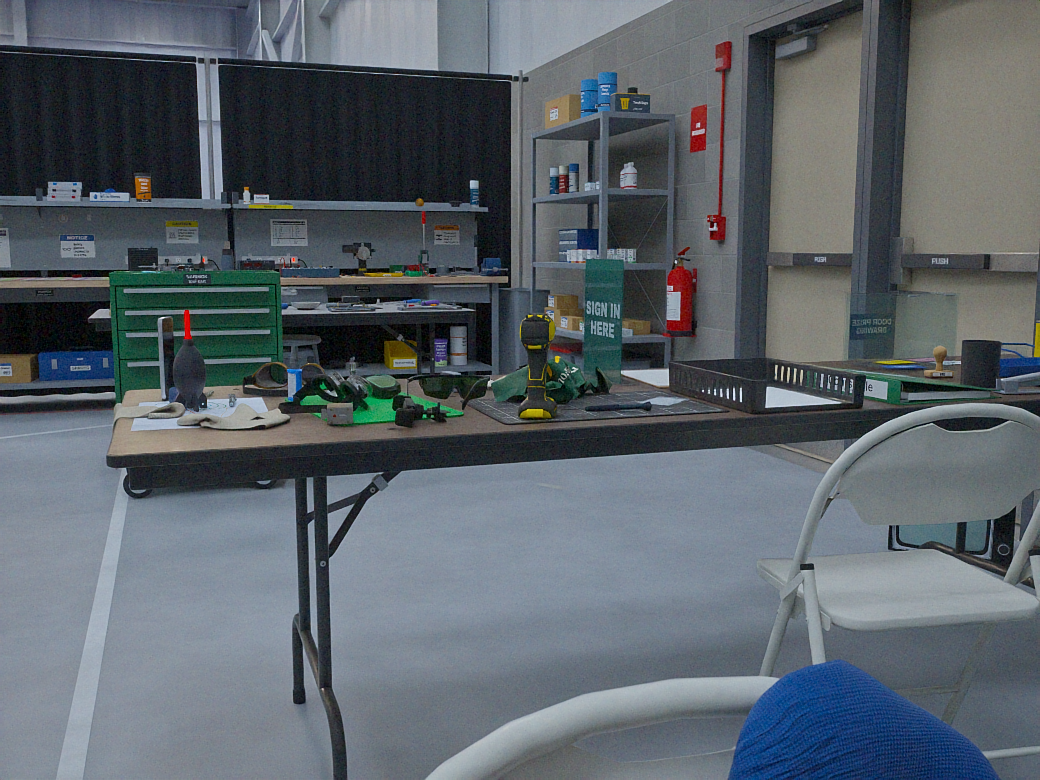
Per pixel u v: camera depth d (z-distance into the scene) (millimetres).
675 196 6024
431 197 7798
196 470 1579
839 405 1942
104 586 3166
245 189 7025
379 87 7605
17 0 31936
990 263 3870
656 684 569
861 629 1652
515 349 7277
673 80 5985
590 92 6276
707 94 5619
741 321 5401
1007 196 3844
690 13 5759
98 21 33148
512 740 539
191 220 7108
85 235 6897
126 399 2074
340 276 7035
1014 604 1721
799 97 5069
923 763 567
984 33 3916
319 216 7391
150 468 1555
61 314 7058
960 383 2297
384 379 2101
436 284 7080
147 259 6781
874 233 4389
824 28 4787
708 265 5691
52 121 6883
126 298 4129
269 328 4329
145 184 6828
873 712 560
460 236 7753
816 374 2226
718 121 5521
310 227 7380
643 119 5875
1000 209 3879
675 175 6013
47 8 32583
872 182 4353
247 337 4304
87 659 2601
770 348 5413
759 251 5383
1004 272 3874
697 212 5783
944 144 4142
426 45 12074
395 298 7826
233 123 7306
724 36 5424
